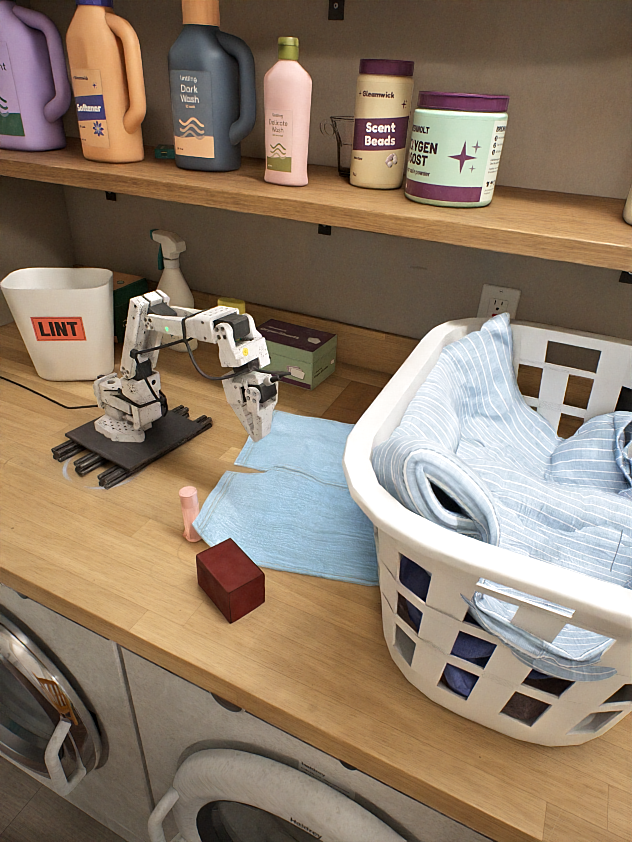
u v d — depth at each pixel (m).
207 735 0.842
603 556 0.592
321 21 0.976
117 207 1.357
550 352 1.062
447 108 0.705
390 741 0.539
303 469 0.880
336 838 0.706
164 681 0.823
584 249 0.639
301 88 0.784
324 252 1.172
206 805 0.878
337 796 0.726
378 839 0.701
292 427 1.008
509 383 0.778
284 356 1.129
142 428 0.928
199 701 0.803
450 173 0.737
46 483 0.847
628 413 0.724
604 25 0.815
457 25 0.892
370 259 1.135
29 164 0.945
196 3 0.833
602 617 0.365
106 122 0.936
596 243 0.631
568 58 0.850
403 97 0.802
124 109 0.941
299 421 1.026
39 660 0.947
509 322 0.736
